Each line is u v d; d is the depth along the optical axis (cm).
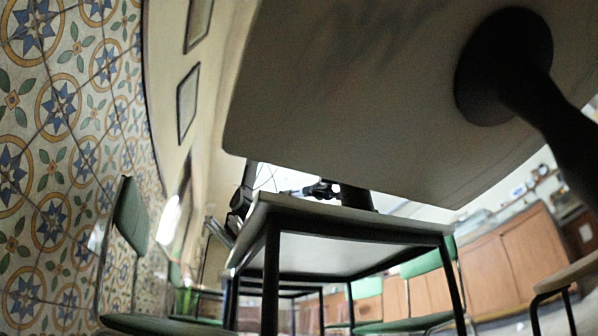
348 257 75.0
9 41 10.5
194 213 338.6
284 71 21.0
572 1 7.4
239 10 176.2
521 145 28.2
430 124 26.1
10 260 16.2
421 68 19.9
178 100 110.6
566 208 170.5
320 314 118.5
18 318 14.2
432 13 15.0
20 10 9.8
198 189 302.6
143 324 31.5
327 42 18.5
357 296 166.1
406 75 20.8
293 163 32.6
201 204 349.0
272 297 34.0
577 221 137.9
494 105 19.9
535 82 12.8
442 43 17.2
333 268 88.6
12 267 16.4
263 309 32.8
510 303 123.5
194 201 330.8
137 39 51.0
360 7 15.5
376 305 305.6
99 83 40.9
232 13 166.8
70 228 38.1
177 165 149.7
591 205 7.4
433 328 48.4
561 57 13.7
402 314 250.5
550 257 101.4
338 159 32.0
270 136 28.3
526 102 14.2
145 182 93.1
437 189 39.2
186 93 122.8
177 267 130.2
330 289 724.1
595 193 6.9
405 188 38.5
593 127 7.2
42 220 27.2
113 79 46.8
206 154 289.2
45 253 27.4
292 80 21.9
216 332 42.0
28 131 21.0
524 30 12.2
